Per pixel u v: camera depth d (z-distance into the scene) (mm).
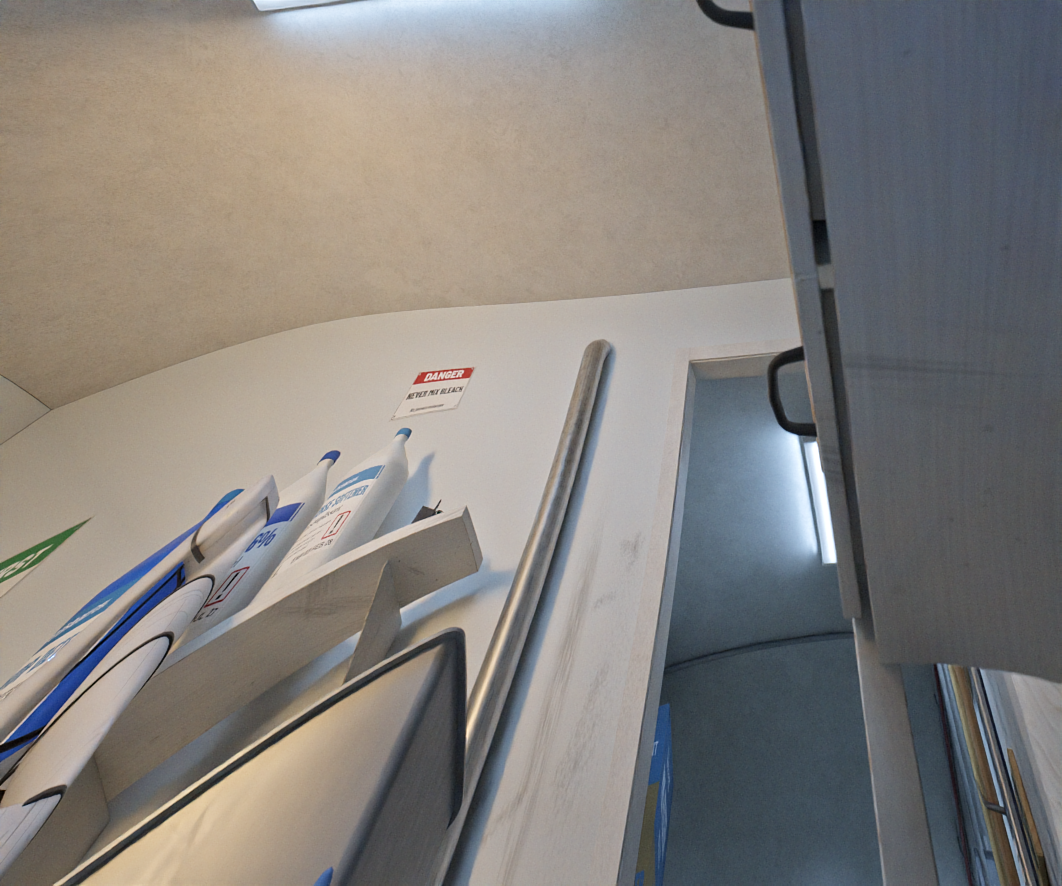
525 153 2424
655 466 2014
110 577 2230
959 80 339
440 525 1750
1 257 2512
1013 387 449
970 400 454
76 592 2239
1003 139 355
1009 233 385
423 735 1323
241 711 1881
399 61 2248
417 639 1823
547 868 1563
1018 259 394
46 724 1781
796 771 4269
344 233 2581
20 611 2264
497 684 1648
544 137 2395
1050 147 358
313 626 1805
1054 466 490
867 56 331
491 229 2580
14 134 2318
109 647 1906
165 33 2181
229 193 2474
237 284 2666
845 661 4021
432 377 2430
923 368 436
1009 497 506
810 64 333
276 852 1276
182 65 2234
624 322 2602
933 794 4302
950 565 541
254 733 1845
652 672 1651
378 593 1761
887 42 328
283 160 2419
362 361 2559
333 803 1279
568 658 1703
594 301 2728
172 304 2676
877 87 339
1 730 1725
